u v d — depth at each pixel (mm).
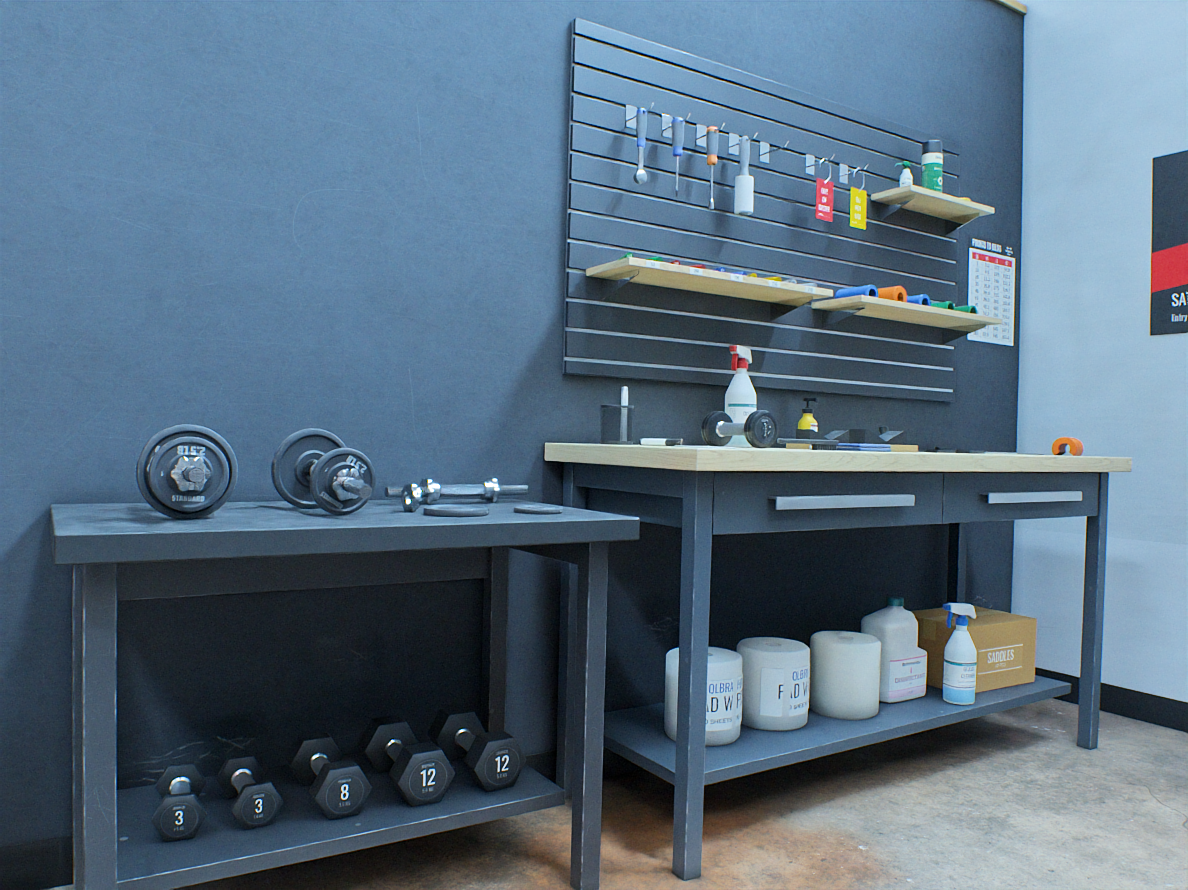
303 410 1960
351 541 1455
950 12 3143
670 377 2476
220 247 1859
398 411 2078
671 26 2477
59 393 1705
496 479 2049
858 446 2051
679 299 2487
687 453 1789
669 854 1958
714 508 1861
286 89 1922
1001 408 3346
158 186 1791
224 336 1868
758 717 2247
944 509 2273
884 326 2949
